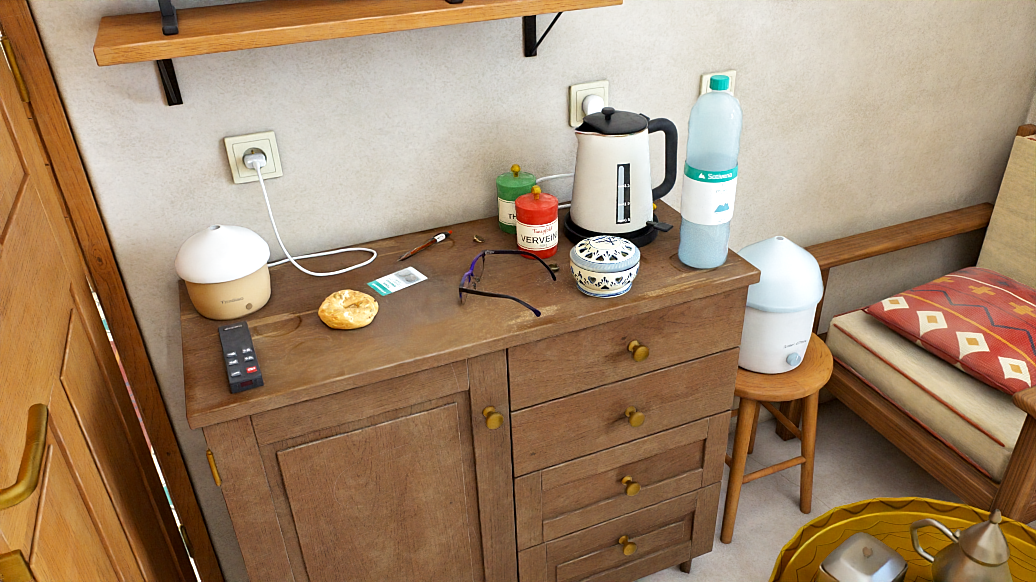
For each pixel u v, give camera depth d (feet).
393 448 4.088
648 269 4.496
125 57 3.299
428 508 4.390
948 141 6.535
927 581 4.196
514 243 4.826
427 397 4.004
